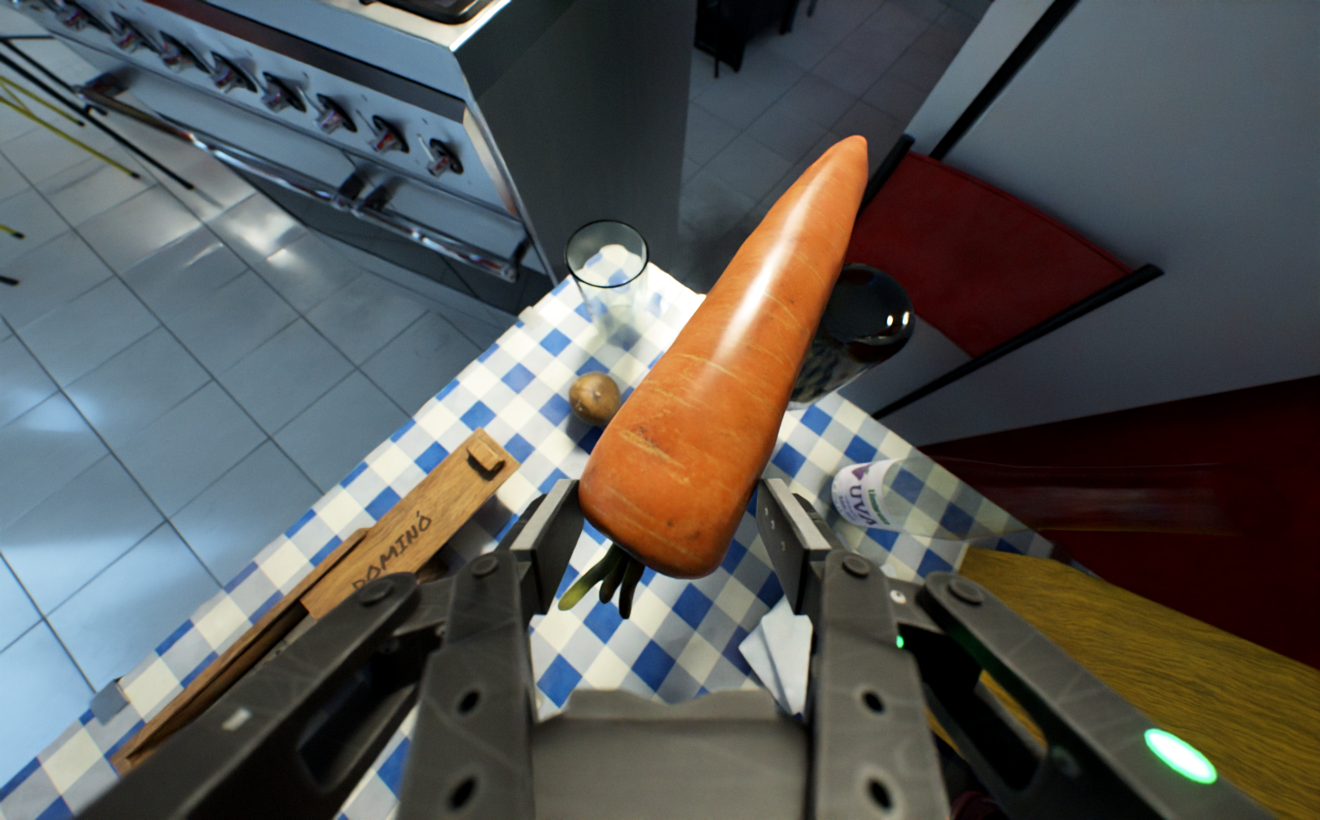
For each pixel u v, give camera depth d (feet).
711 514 0.273
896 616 0.196
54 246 3.854
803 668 0.833
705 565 0.280
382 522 0.818
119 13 1.146
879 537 1.013
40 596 2.824
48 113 4.462
